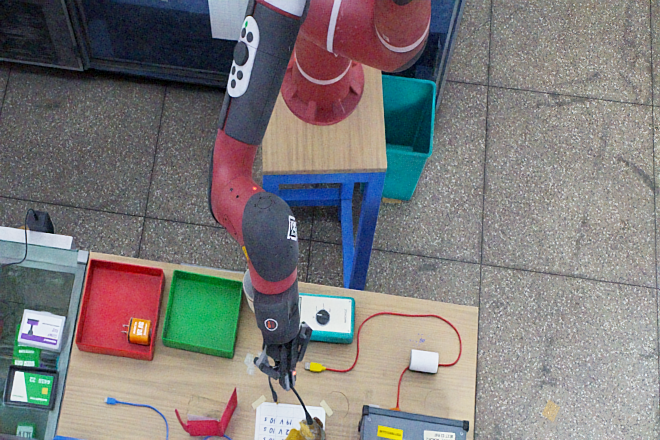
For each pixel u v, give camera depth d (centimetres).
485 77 311.1
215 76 302.1
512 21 318.0
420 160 272.9
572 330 282.0
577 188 297.3
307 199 281.9
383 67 170.3
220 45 290.0
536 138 303.3
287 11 135.7
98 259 187.6
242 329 186.1
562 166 299.9
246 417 180.3
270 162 199.8
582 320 283.0
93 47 300.6
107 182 300.9
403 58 164.2
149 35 291.2
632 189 296.8
